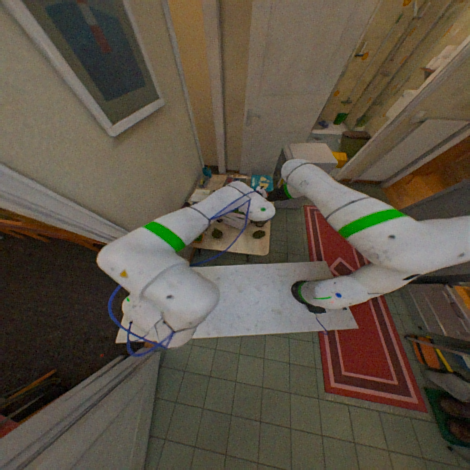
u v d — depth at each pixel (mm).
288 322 669
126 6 434
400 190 2259
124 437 717
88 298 1377
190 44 1352
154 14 555
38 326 1249
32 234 1593
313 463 847
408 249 253
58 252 1665
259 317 682
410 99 1409
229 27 1132
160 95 641
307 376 1058
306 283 665
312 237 1756
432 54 1931
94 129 434
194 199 1166
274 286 763
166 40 639
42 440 479
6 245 1724
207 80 1577
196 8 1169
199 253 1561
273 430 917
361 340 1175
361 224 308
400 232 266
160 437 904
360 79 3002
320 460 852
